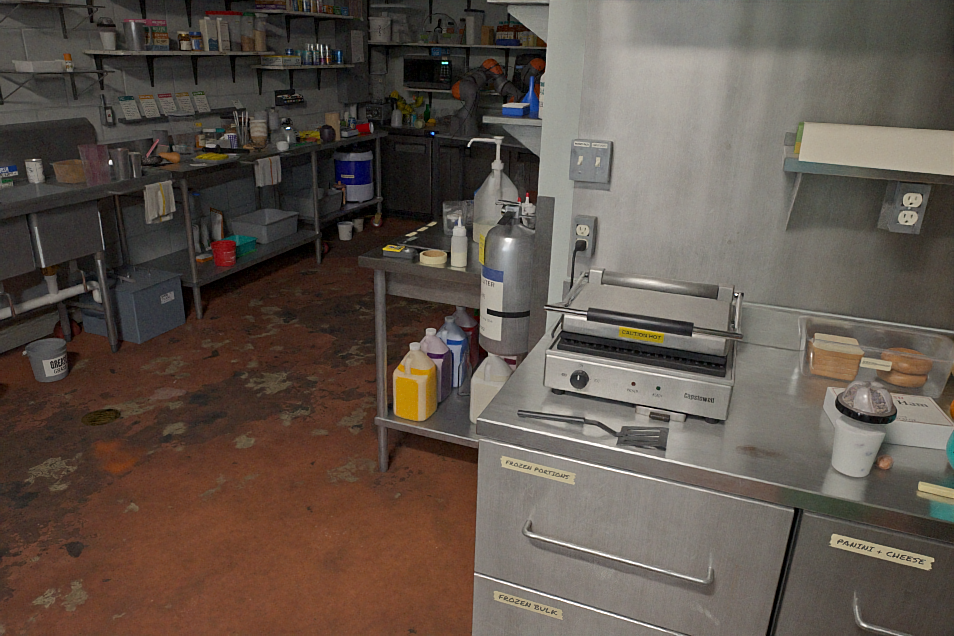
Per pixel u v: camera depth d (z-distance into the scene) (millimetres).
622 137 1815
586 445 1352
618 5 1717
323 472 2810
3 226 3097
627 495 1352
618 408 1480
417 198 6751
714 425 1424
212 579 2239
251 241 4774
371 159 6186
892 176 1430
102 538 2406
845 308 1751
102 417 3167
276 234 5111
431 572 2295
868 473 1263
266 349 3909
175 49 4573
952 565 1168
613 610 1454
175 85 4619
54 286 3586
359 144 6844
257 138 4902
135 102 4349
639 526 1365
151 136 4503
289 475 2784
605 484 1363
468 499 2669
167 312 4082
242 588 2205
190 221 4091
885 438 1373
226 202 5249
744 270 1811
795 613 1303
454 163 6494
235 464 2846
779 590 1355
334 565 2313
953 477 1271
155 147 4174
